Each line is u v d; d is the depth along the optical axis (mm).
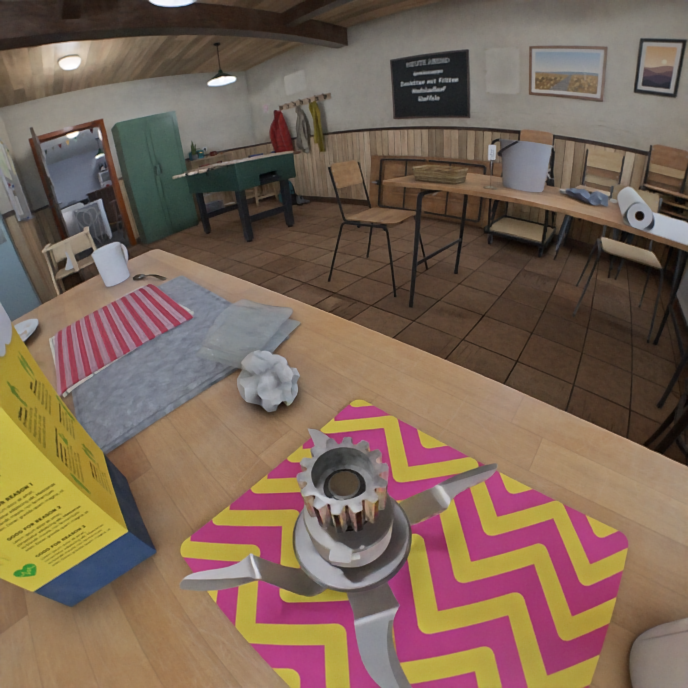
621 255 1356
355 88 3373
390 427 271
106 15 1326
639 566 136
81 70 2205
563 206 1031
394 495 218
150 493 228
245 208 3143
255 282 2408
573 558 154
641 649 90
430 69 2649
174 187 4104
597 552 151
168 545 191
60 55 1722
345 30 2885
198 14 1784
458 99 2679
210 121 4377
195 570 174
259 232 3657
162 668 119
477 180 1528
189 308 492
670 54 1209
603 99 1773
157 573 172
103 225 5155
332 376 337
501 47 2074
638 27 1253
